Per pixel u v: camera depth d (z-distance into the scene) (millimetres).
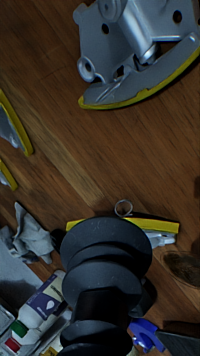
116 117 245
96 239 77
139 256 80
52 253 596
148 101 216
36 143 349
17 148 386
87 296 70
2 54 279
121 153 271
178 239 307
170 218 292
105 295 69
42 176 396
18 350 777
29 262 763
